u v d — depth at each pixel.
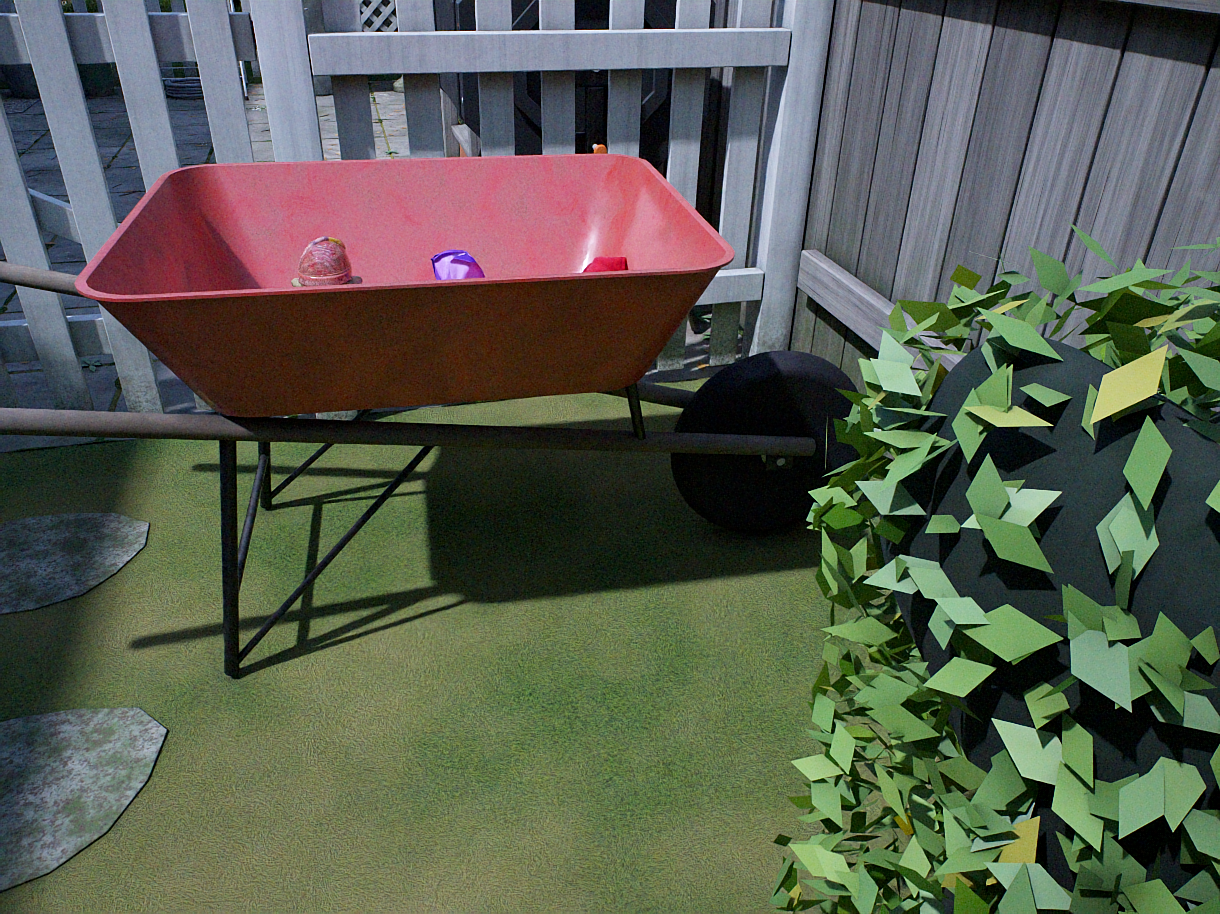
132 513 1.780
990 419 0.467
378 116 5.036
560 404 2.200
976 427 0.482
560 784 1.254
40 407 2.132
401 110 5.180
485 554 1.691
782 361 1.569
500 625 1.526
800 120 2.011
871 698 0.583
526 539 1.733
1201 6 1.075
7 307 2.635
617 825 1.201
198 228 1.496
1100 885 0.448
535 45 1.791
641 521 1.791
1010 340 0.497
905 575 0.547
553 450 2.016
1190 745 0.426
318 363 1.164
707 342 2.526
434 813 1.211
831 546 0.641
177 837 1.172
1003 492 0.457
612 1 1.823
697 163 2.035
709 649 1.487
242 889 1.113
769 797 1.243
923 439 0.550
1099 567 0.443
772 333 2.266
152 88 1.689
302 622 1.523
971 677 0.496
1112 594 0.438
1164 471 0.425
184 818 1.197
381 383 1.213
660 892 1.121
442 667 1.440
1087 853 0.469
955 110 1.583
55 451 1.970
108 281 1.124
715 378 1.583
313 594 1.584
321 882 1.123
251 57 1.722
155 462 1.940
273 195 1.556
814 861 0.656
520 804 1.225
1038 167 1.410
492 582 1.622
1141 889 0.432
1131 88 1.229
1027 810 0.506
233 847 1.162
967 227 1.589
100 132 4.551
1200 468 0.417
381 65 1.737
